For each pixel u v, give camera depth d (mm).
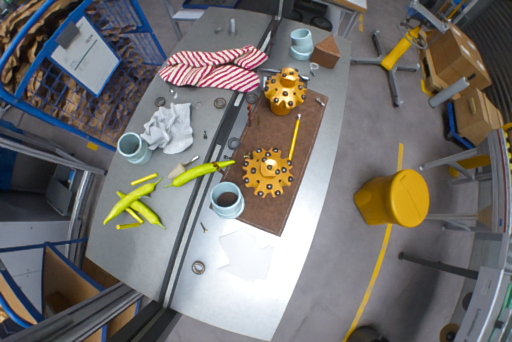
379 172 1252
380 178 1061
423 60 1447
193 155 440
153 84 478
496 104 947
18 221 576
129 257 395
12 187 736
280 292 386
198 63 467
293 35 444
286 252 403
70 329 209
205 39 509
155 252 400
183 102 465
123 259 394
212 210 418
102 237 402
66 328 199
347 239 1171
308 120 452
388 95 1377
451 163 945
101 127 768
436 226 1172
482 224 1070
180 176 405
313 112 457
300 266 397
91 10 408
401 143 1296
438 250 1133
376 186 1016
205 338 1041
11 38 190
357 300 1088
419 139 1308
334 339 1032
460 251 1119
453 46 975
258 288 388
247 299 383
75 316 245
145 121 457
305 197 424
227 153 441
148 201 420
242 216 412
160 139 416
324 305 1089
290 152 430
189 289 385
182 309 375
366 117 1330
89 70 525
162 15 1568
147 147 412
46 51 305
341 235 1176
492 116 808
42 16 242
